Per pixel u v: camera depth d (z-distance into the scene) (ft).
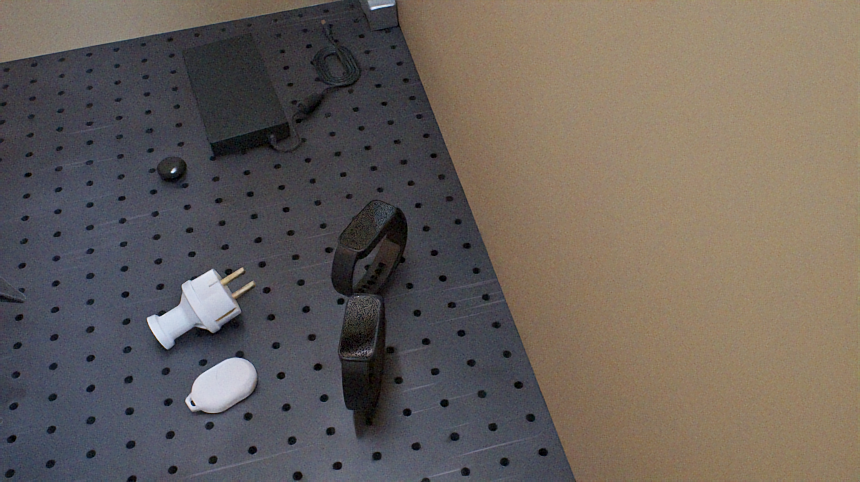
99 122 2.605
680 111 0.966
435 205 2.334
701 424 1.099
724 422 1.030
